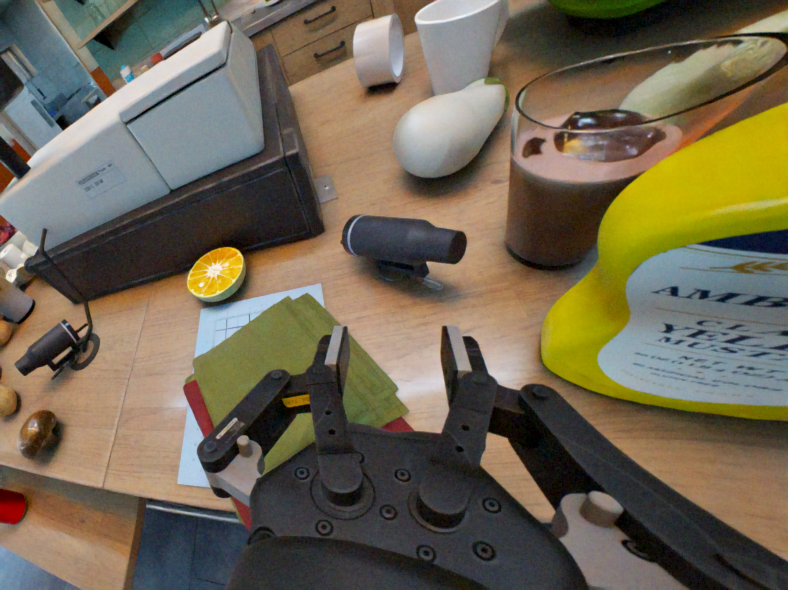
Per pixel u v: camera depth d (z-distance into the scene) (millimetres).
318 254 311
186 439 265
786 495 97
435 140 234
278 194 296
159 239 371
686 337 91
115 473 285
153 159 308
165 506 951
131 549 434
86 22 1808
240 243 356
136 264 414
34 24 4915
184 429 276
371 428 102
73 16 1784
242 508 201
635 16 235
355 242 244
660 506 51
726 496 101
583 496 61
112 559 433
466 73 298
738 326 81
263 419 126
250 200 307
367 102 422
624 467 58
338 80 507
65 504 541
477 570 54
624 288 94
